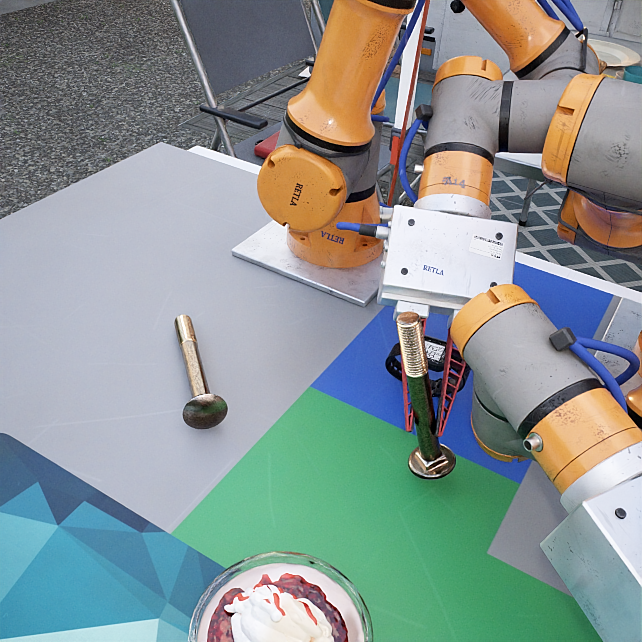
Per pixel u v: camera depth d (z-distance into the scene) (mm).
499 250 582
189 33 1744
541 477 634
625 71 1618
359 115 664
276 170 685
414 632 512
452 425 679
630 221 586
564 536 405
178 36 4359
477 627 518
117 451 632
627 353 470
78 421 658
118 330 767
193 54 1759
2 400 675
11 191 2709
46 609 510
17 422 654
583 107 453
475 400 525
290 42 2047
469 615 525
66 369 714
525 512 602
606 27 3516
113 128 3220
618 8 3444
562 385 436
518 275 893
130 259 877
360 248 867
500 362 459
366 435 663
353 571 549
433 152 616
